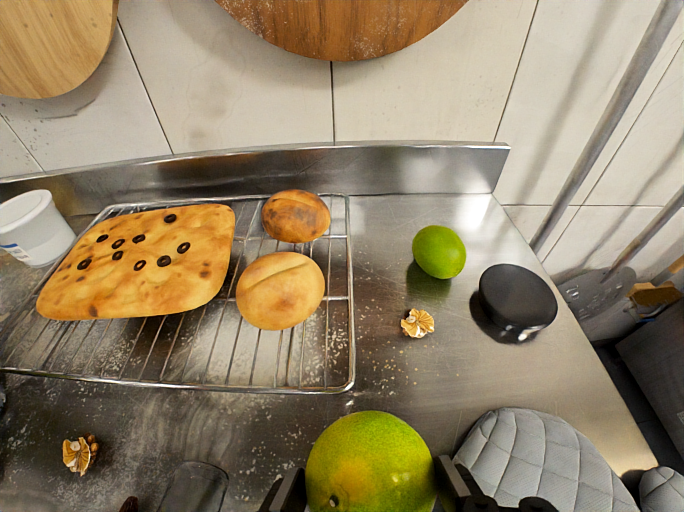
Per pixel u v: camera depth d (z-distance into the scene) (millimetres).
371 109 369
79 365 249
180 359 257
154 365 252
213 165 386
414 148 381
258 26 255
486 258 342
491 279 292
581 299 680
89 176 379
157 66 308
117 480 184
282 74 330
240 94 344
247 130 382
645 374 872
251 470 194
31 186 381
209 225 309
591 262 643
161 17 270
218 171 394
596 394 220
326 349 233
